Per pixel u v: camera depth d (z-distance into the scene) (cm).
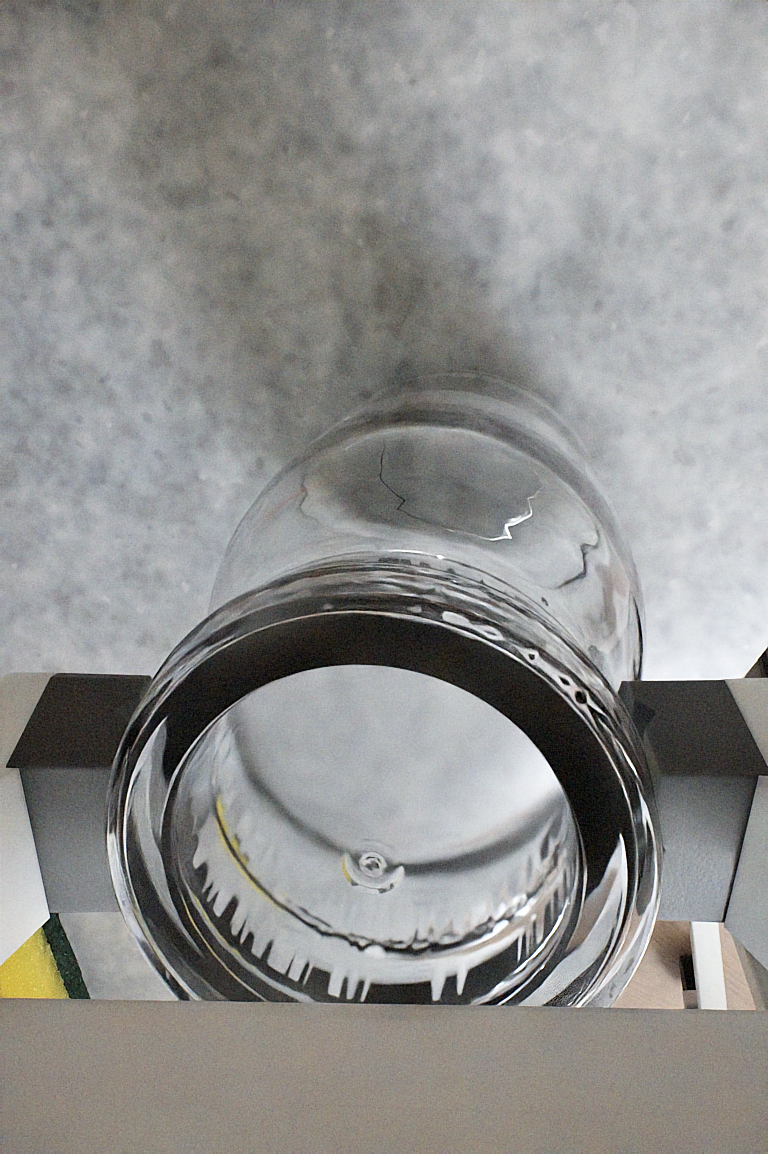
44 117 20.6
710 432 20.5
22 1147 5.0
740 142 19.0
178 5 19.7
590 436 20.9
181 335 21.4
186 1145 5.0
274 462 21.9
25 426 22.5
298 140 20.1
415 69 19.4
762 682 10.1
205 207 20.7
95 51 20.1
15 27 20.2
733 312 19.8
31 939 24.5
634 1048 5.5
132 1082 5.3
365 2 19.3
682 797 9.0
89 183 20.9
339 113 19.8
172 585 23.0
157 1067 5.4
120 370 21.8
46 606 23.6
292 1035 5.6
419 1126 5.1
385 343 20.9
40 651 23.9
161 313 21.4
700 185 19.3
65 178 20.9
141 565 23.0
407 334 20.8
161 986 26.1
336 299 20.8
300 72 19.7
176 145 20.4
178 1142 5.0
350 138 19.9
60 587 23.4
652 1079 5.3
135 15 19.9
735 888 9.4
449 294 20.5
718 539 21.1
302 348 21.2
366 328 20.9
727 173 19.2
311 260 20.7
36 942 24.7
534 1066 5.4
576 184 19.6
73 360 21.9
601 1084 5.3
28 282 21.6
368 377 21.1
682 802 9.0
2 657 24.1
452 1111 5.2
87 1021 5.7
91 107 20.4
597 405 20.7
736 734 9.3
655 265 19.8
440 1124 5.1
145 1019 5.8
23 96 20.6
